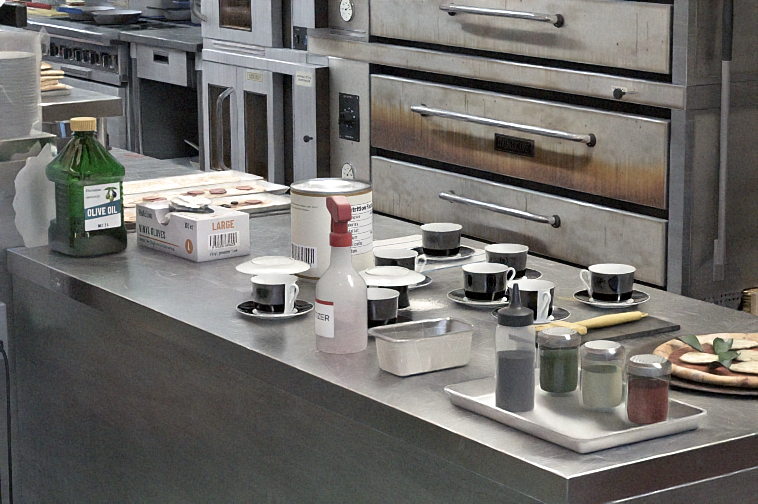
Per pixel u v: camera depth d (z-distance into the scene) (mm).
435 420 2793
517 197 6061
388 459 2916
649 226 5557
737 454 2705
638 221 5595
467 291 3501
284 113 7333
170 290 3640
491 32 6073
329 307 3153
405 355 3010
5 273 4058
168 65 8681
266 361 3169
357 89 6762
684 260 5473
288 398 3148
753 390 2932
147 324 3522
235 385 3294
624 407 2847
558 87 5834
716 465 2685
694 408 2759
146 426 3604
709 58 5395
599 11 5629
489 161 6162
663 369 2713
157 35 8797
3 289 4061
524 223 6047
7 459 4132
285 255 3951
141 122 9064
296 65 6966
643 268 5601
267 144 7363
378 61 6631
